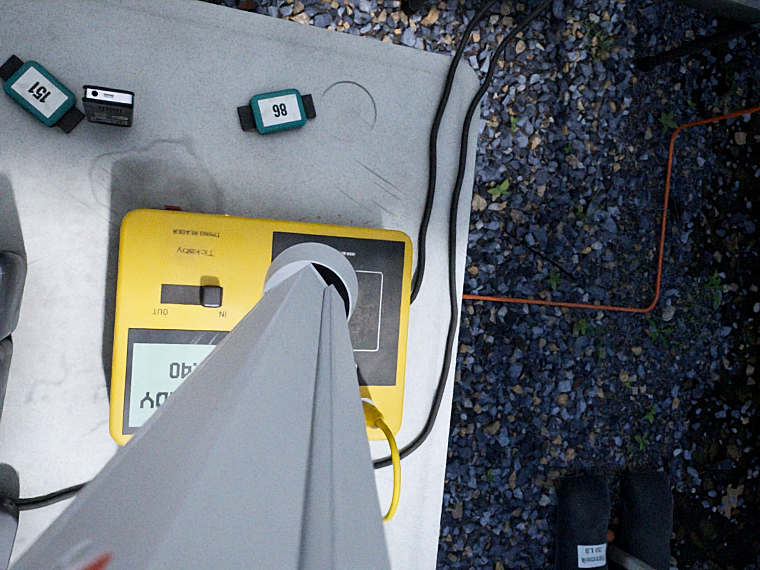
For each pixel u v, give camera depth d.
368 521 0.072
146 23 0.630
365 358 0.631
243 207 0.665
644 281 1.748
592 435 1.708
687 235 1.785
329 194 0.694
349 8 1.463
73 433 0.621
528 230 1.631
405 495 0.732
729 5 0.869
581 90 1.665
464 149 0.735
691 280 1.797
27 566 0.058
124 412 0.563
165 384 0.573
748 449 1.885
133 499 0.056
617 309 1.704
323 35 0.686
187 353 0.578
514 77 1.599
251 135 0.666
